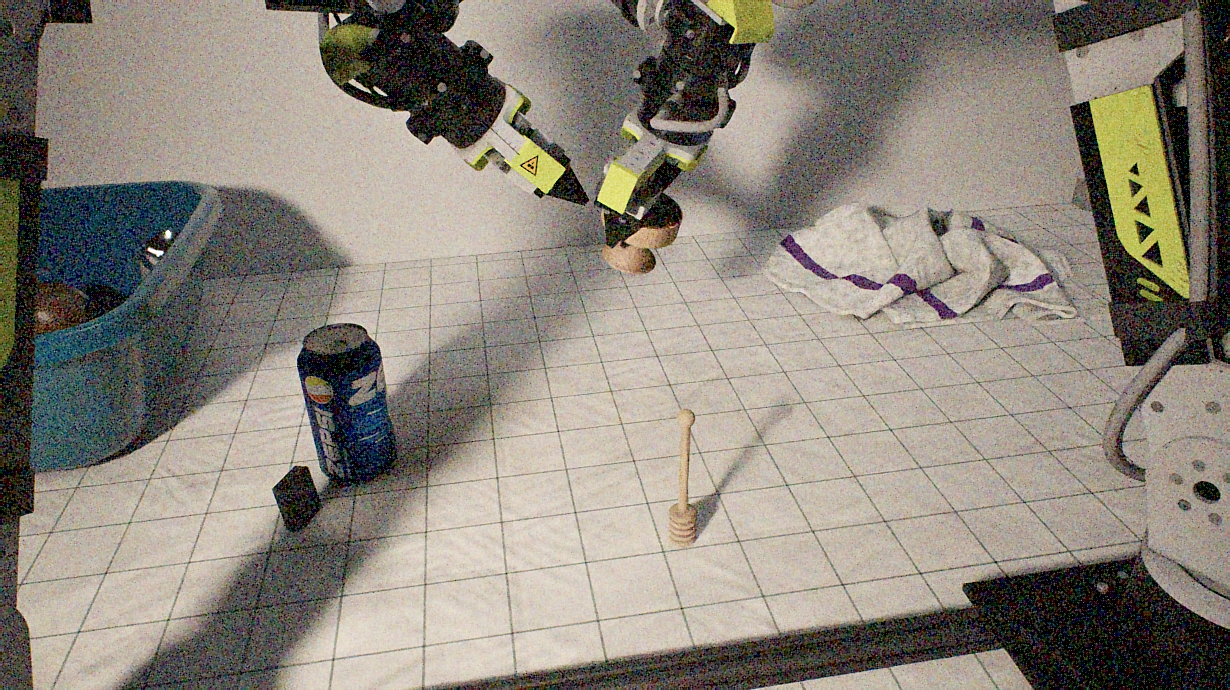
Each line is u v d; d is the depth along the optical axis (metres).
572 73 1.048
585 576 0.623
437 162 1.070
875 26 1.083
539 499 0.699
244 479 0.731
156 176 1.023
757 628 0.578
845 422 0.783
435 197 1.089
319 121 1.025
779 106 1.109
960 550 0.637
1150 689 0.479
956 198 1.213
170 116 0.995
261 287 1.063
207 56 0.973
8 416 0.360
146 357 0.733
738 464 0.733
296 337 0.949
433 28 0.603
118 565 0.645
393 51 0.574
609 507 0.689
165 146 1.009
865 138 1.149
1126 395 0.438
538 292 1.032
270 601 0.609
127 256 0.944
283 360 0.905
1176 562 0.461
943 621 0.553
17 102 0.347
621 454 0.749
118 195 0.924
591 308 0.992
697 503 0.690
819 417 0.791
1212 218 0.393
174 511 0.697
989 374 0.848
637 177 0.622
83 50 0.950
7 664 0.375
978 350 0.888
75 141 0.991
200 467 0.747
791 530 0.660
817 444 0.755
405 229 1.102
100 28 0.943
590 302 1.005
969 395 0.816
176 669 0.560
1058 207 1.232
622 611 0.593
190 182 0.927
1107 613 0.527
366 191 1.072
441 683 0.545
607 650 0.565
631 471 0.728
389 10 0.540
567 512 0.685
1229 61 2.167
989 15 1.100
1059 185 1.230
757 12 0.611
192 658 0.567
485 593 0.611
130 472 0.744
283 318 0.989
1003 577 0.576
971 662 0.549
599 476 0.723
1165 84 0.444
